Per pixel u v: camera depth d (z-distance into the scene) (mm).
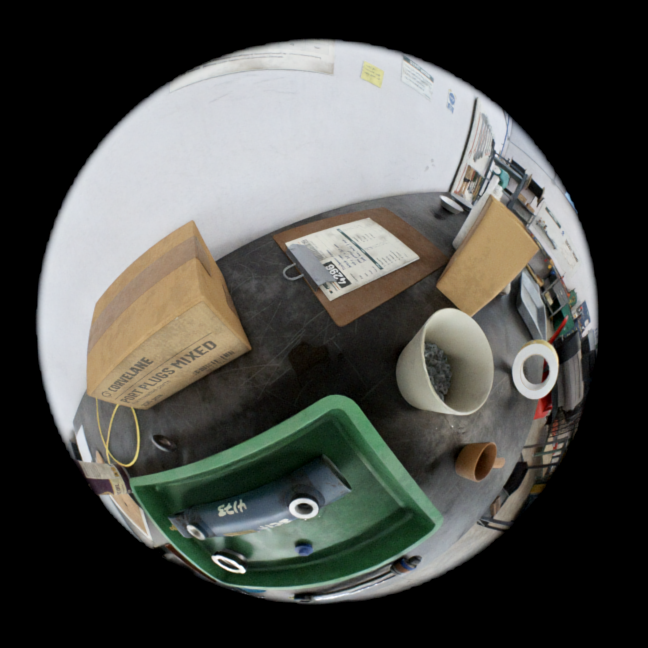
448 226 388
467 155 415
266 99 104
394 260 282
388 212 374
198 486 116
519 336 222
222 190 225
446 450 147
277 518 83
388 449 116
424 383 126
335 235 309
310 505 85
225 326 145
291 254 274
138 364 99
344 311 235
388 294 250
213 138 130
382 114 197
